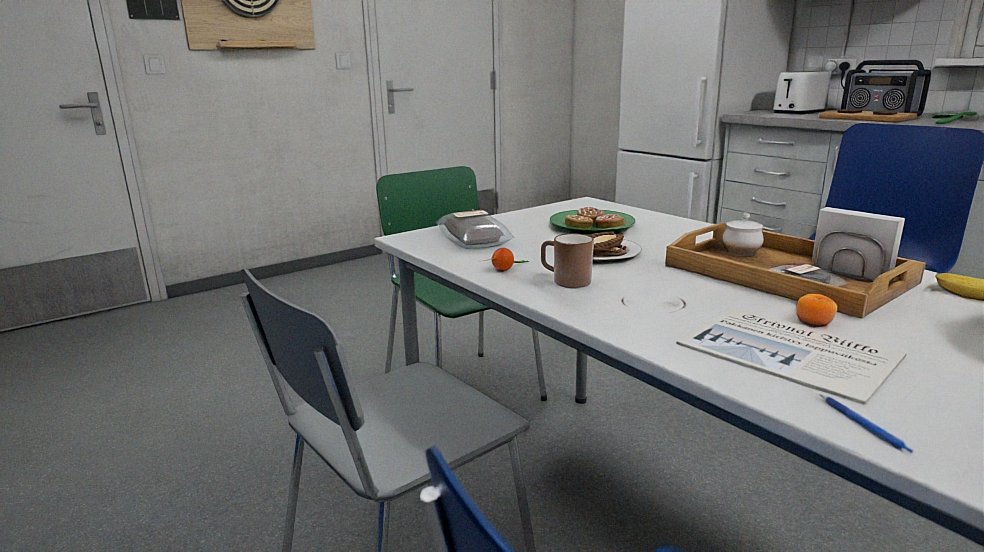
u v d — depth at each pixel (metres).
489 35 4.174
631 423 2.149
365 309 3.185
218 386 2.452
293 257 3.757
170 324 3.048
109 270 3.181
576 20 4.560
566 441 2.056
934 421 0.800
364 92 3.762
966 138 2.173
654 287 1.283
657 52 3.261
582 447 2.023
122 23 2.961
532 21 4.363
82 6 2.849
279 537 1.664
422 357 2.658
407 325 1.736
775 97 3.085
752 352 0.981
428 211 2.314
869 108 2.872
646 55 3.320
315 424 1.347
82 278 3.119
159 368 2.607
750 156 3.074
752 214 3.131
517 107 4.473
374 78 3.765
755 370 0.938
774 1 3.171
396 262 3.919
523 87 4.460
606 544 1.618
